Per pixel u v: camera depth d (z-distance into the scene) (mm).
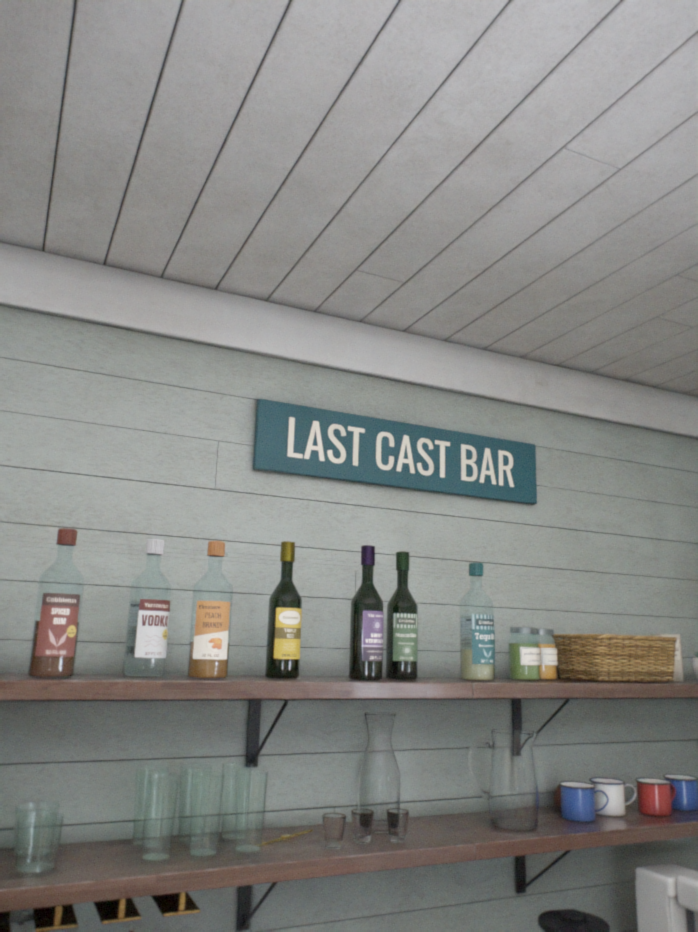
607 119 1243
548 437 2269
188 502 1760
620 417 2386
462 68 1142
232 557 1777
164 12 1055
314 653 1815
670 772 2204
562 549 2204
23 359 1668
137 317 1778
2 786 1484
